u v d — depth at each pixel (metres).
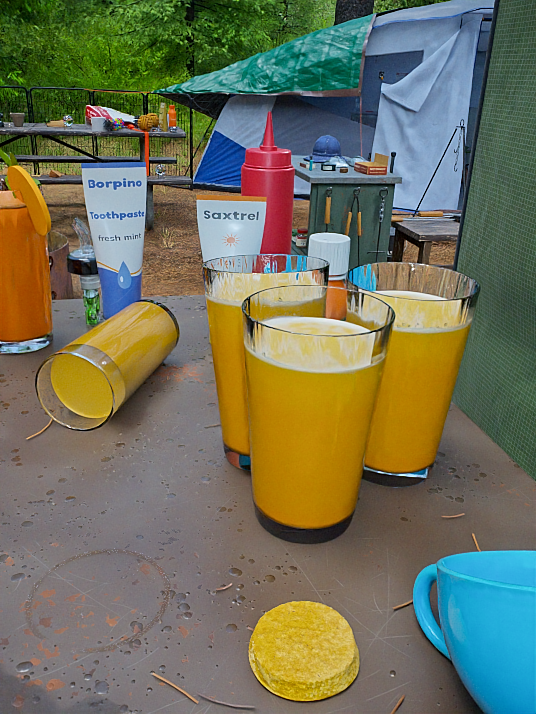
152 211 5.186
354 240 3.471
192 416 0.491
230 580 0.334
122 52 11.398
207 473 0.422
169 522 0.375
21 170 0.509
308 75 6.462
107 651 0.290
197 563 0.344
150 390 0.528
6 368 0.556
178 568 0.340
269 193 0.625
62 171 8.099
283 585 0.332
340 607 0.320
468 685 0.239
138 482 0.410
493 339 0.651
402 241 3.870
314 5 16.322
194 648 0.294
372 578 0.339
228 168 7.220
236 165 7.185
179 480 0.414
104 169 0.558
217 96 7.700
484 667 0.225
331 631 0.292
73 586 0.326
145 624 0.305
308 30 16.798
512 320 0.616
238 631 0.303
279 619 0.297
